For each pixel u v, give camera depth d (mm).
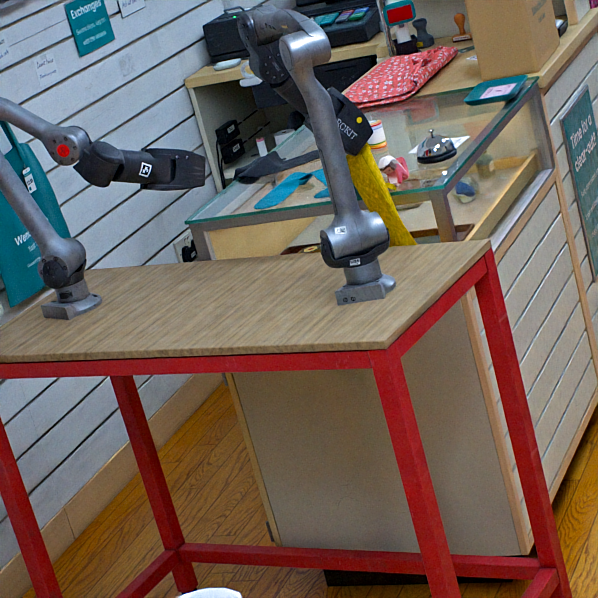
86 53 4454
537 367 3503
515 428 3044
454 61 4123
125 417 3549
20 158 4035
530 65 3747
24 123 3068
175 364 2835
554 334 3649
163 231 4756
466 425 3233
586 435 3966
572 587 3309
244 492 4172
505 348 2981
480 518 3308
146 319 3024
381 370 2613
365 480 3379
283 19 2733
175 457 4515
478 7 3736
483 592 3383
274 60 2891
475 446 3244
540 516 3099
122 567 3942
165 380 4678
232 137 5103
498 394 3241
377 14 4823
